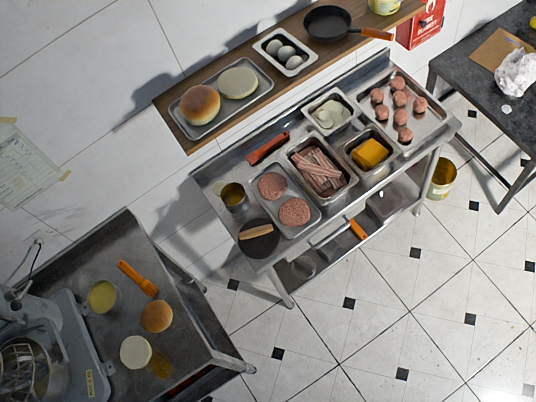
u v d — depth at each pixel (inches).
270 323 87.05
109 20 37.89
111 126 47.89
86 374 50.98
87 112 44.39
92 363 51.51
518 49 75.42
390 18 47.52
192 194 67.53
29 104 39.31
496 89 72.58
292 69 45.06
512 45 76.06
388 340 81.25
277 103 62.48
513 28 77.99
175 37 43.81
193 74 48.90
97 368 51.21
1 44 33.30
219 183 63.38
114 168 53.23
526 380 72.68
